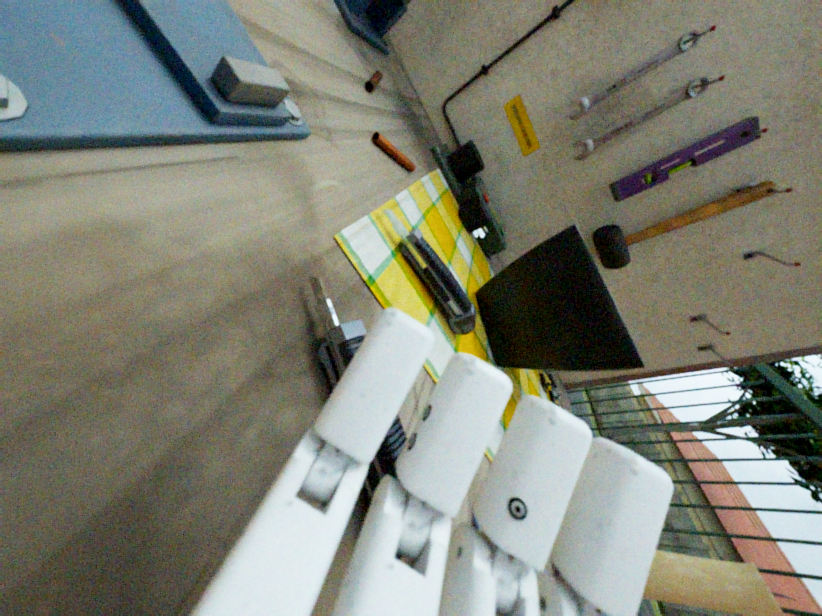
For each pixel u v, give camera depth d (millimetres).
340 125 270
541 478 52
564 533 58
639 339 796
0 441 66
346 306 183
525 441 55
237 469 102
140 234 103
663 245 661
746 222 592
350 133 282
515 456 55
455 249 442
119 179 104
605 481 56
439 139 686
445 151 630
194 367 102
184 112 128
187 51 130
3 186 80
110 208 99
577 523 56
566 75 564
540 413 56
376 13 481
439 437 52
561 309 337
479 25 566
